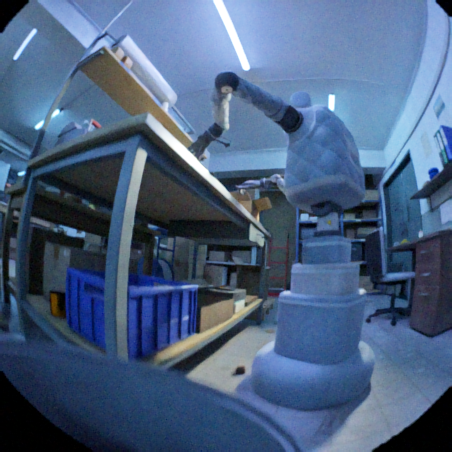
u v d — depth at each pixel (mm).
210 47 2046
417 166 2192
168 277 2169
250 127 3587
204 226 1530
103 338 468
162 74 2455
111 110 3131
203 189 851
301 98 1096
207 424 159
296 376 589
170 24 1697
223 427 147
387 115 2661
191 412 174
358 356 627
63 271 680
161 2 1393
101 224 1368
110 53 866
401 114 2441
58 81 2210
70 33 1214
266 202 1708
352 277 781
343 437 254
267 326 1851
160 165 592
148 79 1451
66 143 583
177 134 1715
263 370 693
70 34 1226
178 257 2563
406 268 2611
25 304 537
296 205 993
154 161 568
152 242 1895
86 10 1217
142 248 5062
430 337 784
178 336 683
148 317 545
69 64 1959
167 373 207
